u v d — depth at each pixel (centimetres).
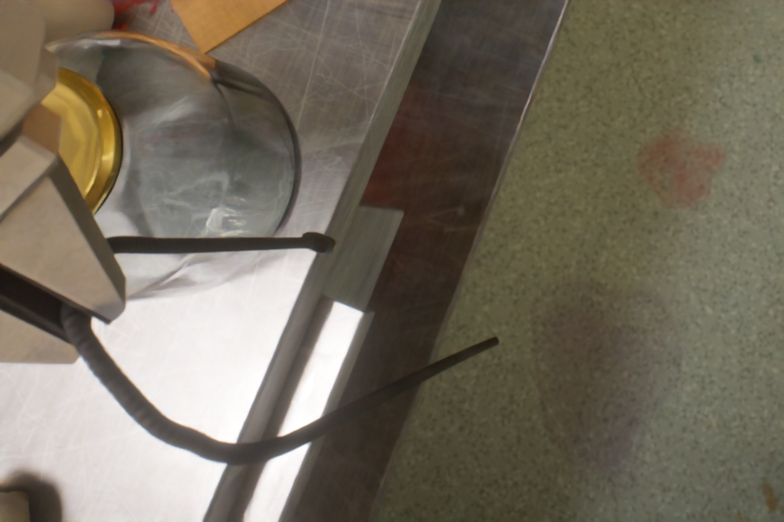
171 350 66.3
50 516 65.3
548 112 157.3
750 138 153.6
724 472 145.9
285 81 68.8
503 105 137.9
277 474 69.2
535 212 154.8
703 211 152.4
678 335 149.7
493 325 152.4
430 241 135.6
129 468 65.3
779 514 144.4
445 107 138.7
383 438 131.8
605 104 156.7
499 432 149.8
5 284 29.3
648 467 147.0
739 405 147.2
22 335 29.1
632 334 150.3
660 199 153.3
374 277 83.9
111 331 66.9
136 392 28.9
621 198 153.9
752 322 149.0
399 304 134.6
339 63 68.6
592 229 153.5
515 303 152.7
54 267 28.8
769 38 156.0
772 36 156.1
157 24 70.4
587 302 151.7
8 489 65.8
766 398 147.1
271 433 69.7
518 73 138.5
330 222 66.9
